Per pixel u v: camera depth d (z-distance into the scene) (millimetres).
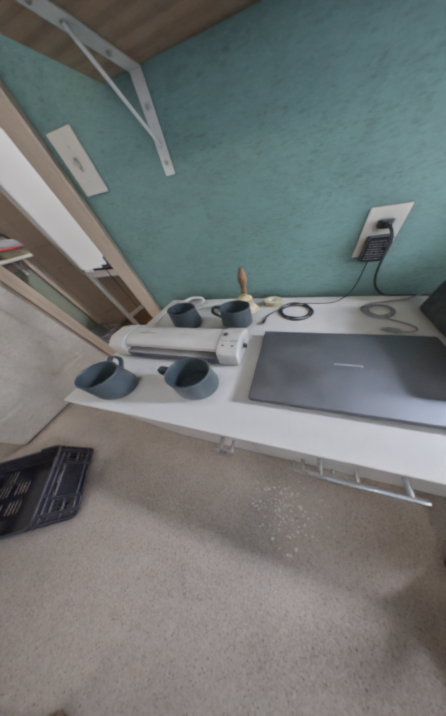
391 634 469
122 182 416
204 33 245
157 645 509
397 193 336
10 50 292
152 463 881
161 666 485
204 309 606
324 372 312
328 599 523
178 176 384
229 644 494
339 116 278
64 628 555
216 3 213
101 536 705
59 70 298
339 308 486
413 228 374
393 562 554
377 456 225
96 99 317
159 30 231
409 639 461
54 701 471
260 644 487
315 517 653
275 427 271
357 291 522
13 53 294
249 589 557
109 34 223
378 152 300
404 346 328
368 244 387
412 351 317
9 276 967
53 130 364
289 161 330
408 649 452
